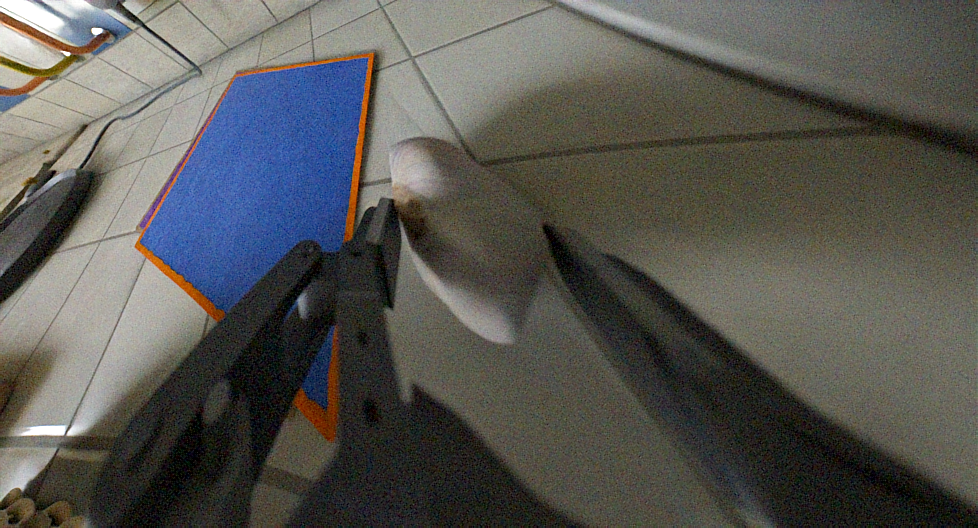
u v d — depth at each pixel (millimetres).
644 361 57
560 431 83
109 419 152
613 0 140
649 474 77
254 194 187
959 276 81
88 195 347
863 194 89
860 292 82
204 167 242
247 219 176
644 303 59
